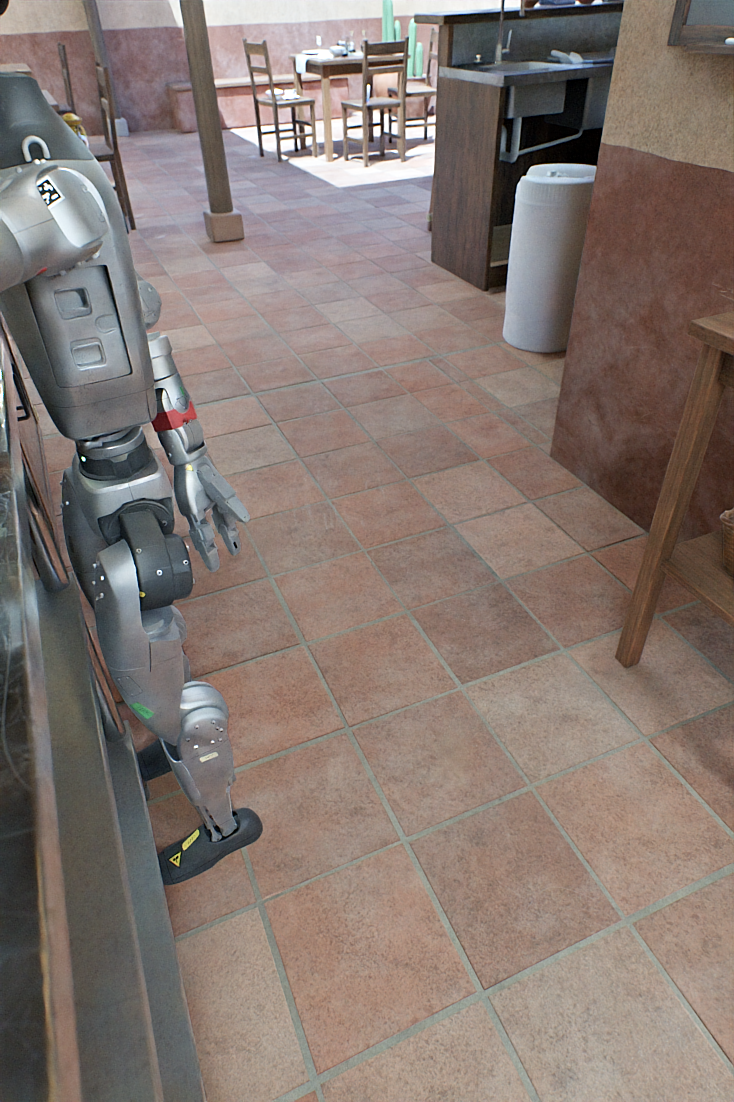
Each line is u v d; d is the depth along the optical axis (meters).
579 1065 1.054
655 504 1.985
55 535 1.869
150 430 2.621
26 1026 0.295
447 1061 1.061
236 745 1.509
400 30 8.687
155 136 7.936
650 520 2.022
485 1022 1.098
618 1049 1.068
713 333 1.150
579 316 2.070
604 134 1.807
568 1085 1.035
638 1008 1.109
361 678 1.645
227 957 1.181
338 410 2.703
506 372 2.920
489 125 3.284
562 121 3.609
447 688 1.615
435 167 3.807
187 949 1.193
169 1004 0.950
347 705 1.584
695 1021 1.096
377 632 1.761
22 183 0.595
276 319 3.471
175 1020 0.935
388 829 1.349
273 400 2.785
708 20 1.462
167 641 0.954
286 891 1.266
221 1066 1.065
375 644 1.729
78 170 0.680
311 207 5.220
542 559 1.966
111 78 7.691
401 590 1.882
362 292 3.744
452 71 3.441
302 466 2.393
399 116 6.570
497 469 2.339
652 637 1.721
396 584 1.902
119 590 0.876
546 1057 1.062
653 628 1.745
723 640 1.708
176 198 5.560
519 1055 1.065
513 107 3.320
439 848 1.317
